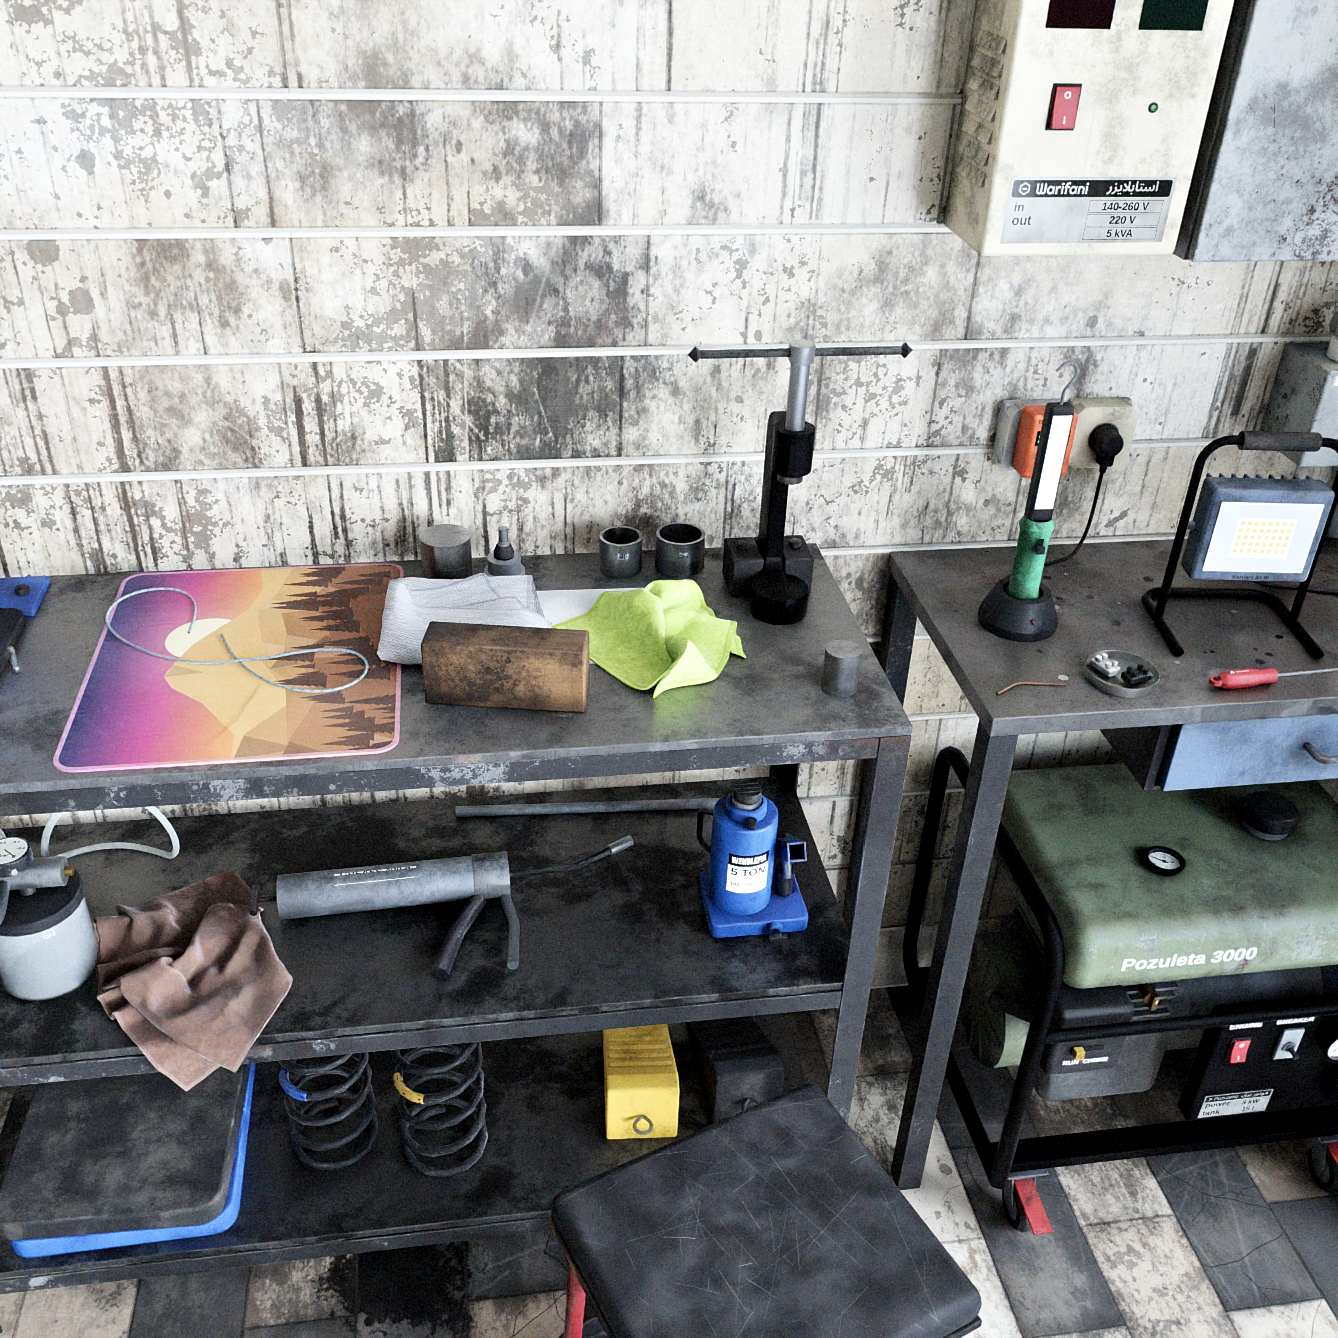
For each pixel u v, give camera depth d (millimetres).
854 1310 1332
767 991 1593
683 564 1646
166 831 1797
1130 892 1706
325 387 1559
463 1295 1783
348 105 1399
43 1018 1517
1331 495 1537
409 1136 1798
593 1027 1577
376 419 1590
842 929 1681
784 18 1417
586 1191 1437
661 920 1684
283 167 1422
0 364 1489
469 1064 1804
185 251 1453
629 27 1399
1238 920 1675
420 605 1533
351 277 1495
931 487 1756
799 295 1586
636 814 1860
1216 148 1439
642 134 1459
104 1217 1654
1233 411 1763
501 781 1358
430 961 1612
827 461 1712
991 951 1890
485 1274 1809
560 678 1376
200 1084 1827
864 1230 1408
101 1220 1654
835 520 1761
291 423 1577
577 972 1604
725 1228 1405
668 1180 1452
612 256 1527
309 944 1629
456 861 1681
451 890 1667
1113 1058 1742
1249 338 1708
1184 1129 1906
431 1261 1823
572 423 1630
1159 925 1662
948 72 1472
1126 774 1918
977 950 1929
